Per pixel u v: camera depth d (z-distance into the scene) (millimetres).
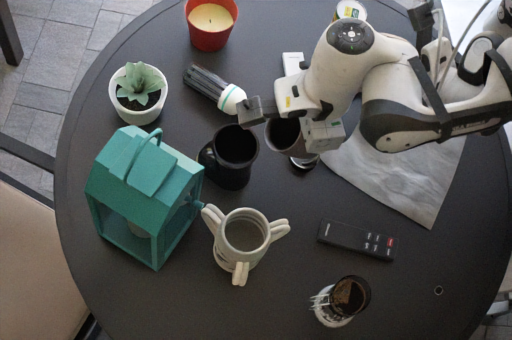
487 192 1190
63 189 1220
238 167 1102
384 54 852
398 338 1046
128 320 1089
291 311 1089
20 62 2216
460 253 1125
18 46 2154
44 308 1389
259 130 1281
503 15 1444
